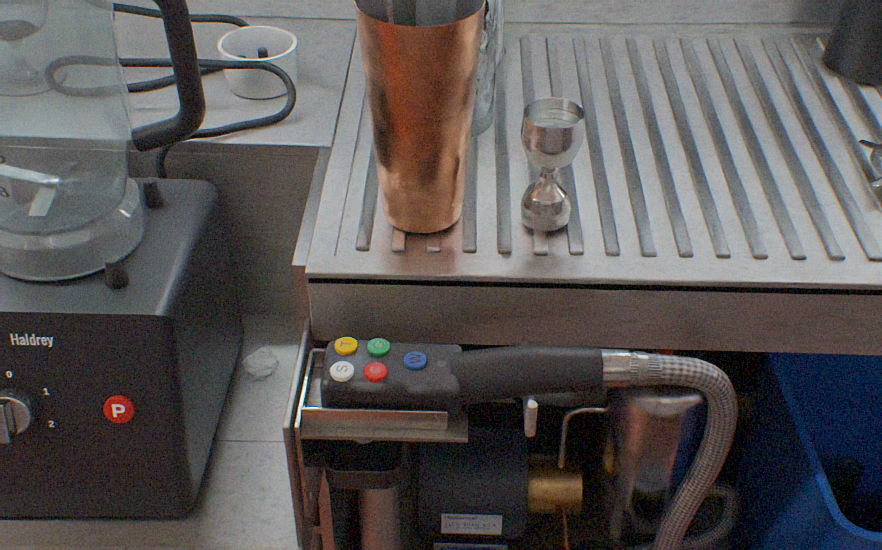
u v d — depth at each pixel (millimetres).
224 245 865
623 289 734
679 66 1003
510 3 1053
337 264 740
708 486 767
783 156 869
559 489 1155
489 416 1517
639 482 1111
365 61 695
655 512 1140
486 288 737
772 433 1118
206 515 807
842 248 768
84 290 730
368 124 913
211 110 917
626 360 697
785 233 776
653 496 1122
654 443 1068
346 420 705
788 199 819
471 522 1138
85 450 757
